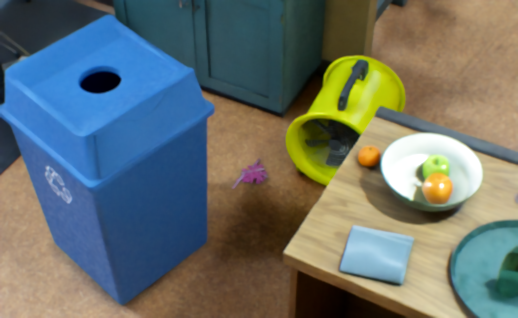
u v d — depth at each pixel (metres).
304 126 3.152
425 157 2.083
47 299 2.979
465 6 4.137
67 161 2.456
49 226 3.051
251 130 3.559
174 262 3.024
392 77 3.234
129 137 2.420
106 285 2.921
